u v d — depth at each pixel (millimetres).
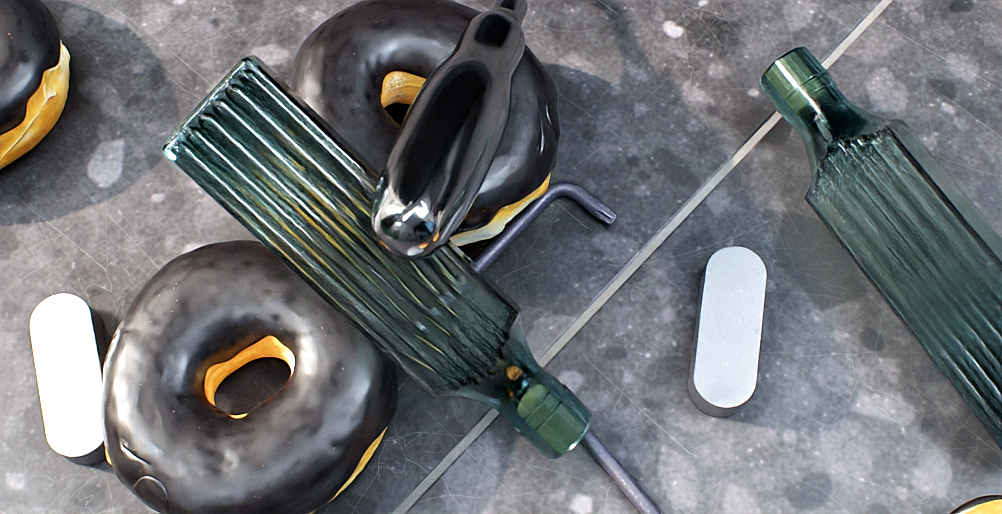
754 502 375
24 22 404
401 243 312
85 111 429
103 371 364
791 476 378
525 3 399
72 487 378
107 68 435
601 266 405
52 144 424
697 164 419
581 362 393
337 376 355
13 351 395
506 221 389
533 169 385
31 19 406
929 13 442
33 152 423
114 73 434
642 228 410
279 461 346
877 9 443
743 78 432
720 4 444
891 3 443
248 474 345
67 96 431
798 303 400
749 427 384
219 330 364
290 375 392
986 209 412
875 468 379
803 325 397
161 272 372
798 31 439
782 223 411
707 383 377
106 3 446
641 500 371
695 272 404
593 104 428
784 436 383
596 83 432
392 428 385
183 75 434
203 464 346
